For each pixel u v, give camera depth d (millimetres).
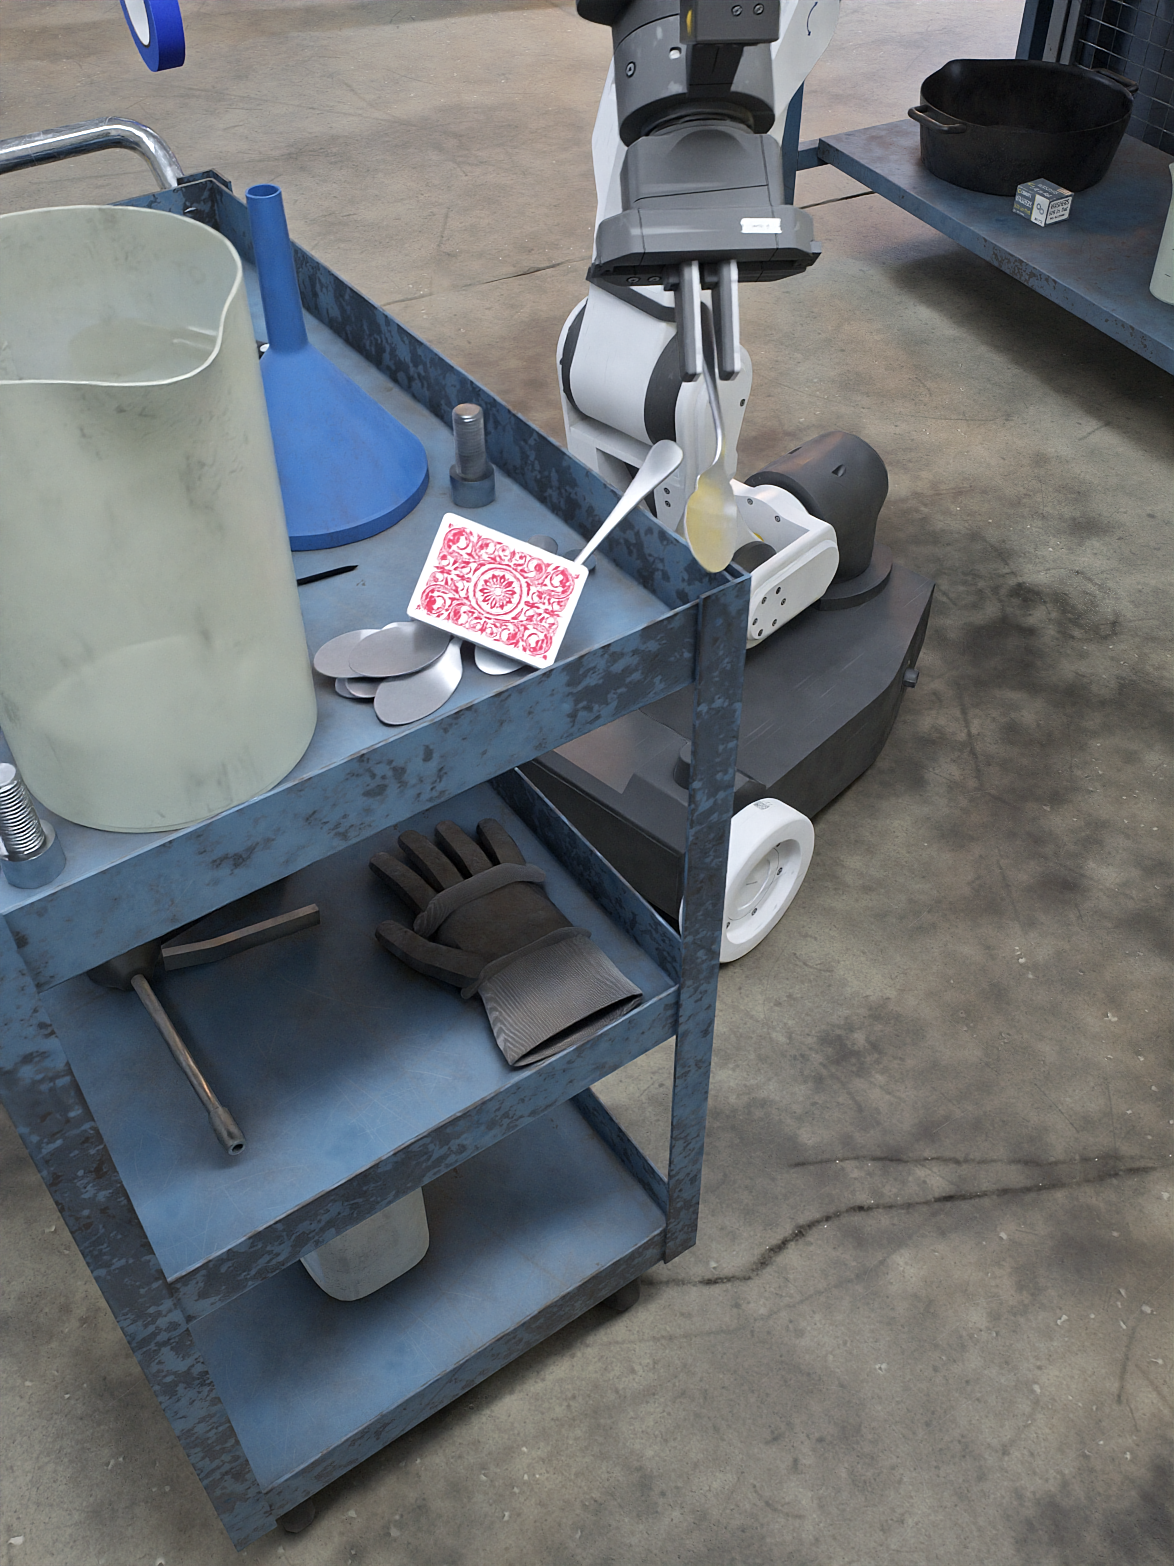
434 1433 1338
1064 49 3264
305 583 905
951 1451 1320
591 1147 1399
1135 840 1865
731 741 886
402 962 1127
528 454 951
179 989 1110
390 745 720
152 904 688
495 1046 1069
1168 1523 1274
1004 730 2019
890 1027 1659
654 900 1707
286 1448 1199
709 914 993
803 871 1736
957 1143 1550
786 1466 1313
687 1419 1344
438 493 977
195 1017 1091
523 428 942
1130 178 2843
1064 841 1866
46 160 1205
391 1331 1270
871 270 3059
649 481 864
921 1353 1386
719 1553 1261
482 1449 1327
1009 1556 1256
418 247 3168
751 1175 1525
